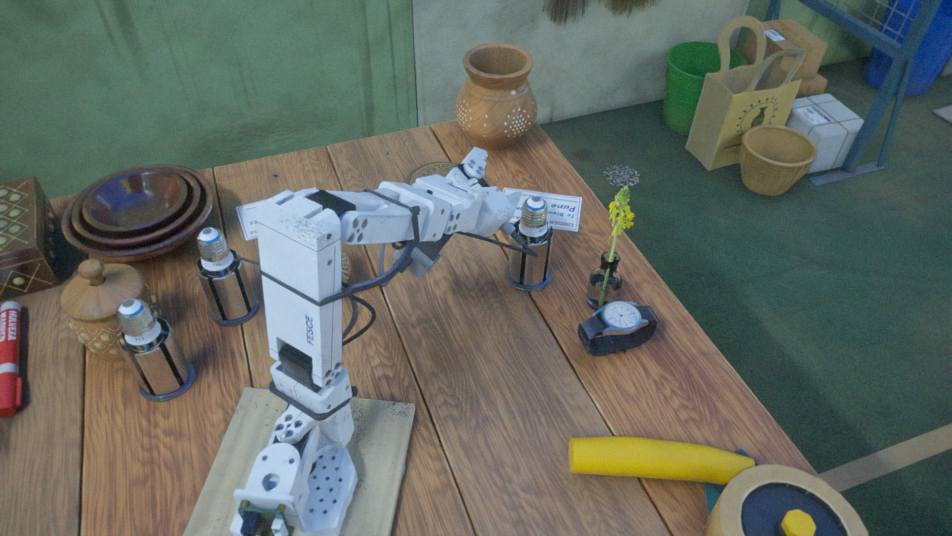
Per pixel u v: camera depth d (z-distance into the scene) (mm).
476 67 886
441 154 923
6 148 1815
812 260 1937
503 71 906
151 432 617
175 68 1829
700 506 573
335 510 541
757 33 2130
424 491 579
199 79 1872
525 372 668
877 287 1865
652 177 2202
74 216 746
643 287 751
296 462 506
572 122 2424
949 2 2511
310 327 464
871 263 1931
